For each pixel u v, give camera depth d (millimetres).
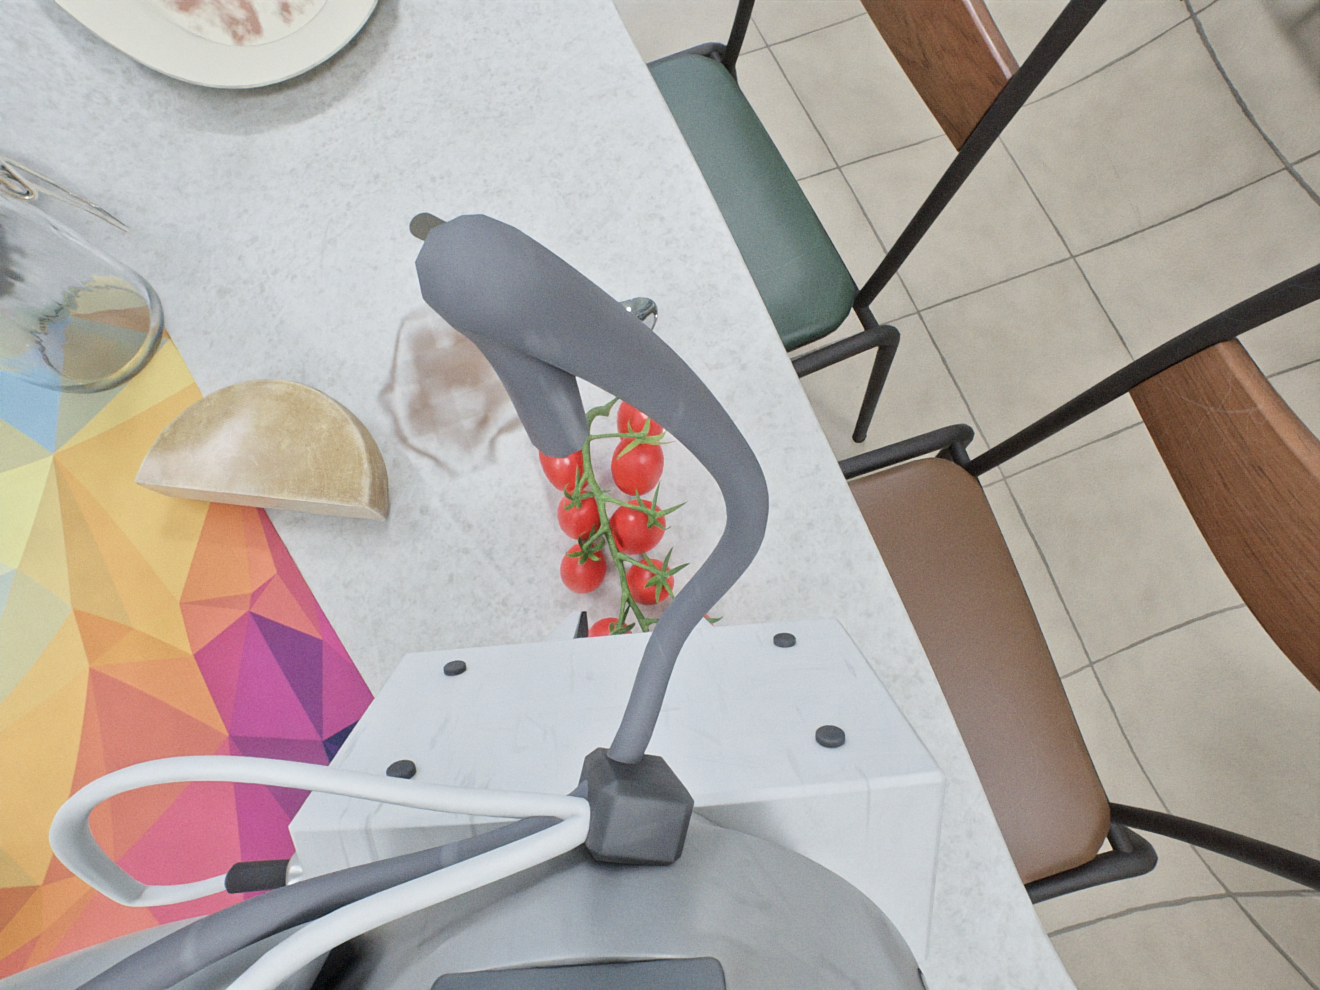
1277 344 1134
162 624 368
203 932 68
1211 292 1161
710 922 73
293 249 416
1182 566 1063
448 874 73
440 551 370
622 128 422
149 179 432
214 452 356
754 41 1324
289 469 353
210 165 433
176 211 427
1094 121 1245
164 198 429
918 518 625
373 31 450
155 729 356
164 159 435
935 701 340
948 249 1203
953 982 312
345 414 361
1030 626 602
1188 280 1168
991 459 624
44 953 337
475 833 126
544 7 447
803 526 362
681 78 744
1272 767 1000
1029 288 1180
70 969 77
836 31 1320
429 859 76
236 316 408
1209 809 989
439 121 431
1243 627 1040
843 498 365
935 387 1149
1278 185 1193
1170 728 1013
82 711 360
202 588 371
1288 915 966
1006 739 580
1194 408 429
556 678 174
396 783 83
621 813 78
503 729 153
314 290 408
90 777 352
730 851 85
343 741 350
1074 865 561
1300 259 1163
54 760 355
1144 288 1169
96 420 397
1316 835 984
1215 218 1189
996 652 596
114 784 92
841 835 128
